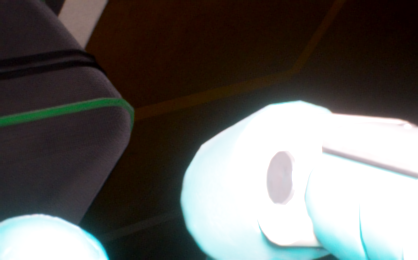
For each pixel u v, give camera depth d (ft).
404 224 0.388
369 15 10.815
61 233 0.537
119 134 2.669
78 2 3.089
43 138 2.479
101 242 10.879
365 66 11.705
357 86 11.981
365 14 10.741
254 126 0.492
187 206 0.522
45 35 2.683
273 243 0.486
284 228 0.460
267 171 0.472
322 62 10.953
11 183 2.500
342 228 0.423
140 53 8.699
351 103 12.241
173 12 8.550
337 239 0.430
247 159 0.484
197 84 9.673
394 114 13.370
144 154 10.045
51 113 2.491
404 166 0.396
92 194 2.789
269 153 0.475
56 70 2.607
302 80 10.978
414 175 0.390
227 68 9.798
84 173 2.680
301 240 0.454
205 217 0.509
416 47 12.198
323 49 10.742
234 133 0.501
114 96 2.660
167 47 8.887
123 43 8.438
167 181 10.782
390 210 0.396
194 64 9.372
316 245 0.464
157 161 10.317
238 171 0.483
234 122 10.725
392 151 0.406
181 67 9.272
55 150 2.522
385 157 0.407
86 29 3.212
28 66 2.585
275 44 10.028
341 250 0.434
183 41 8.973
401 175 0.396
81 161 2.626
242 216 0.486
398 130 0.425
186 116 9.999
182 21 8.732
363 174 0.415
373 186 0.408
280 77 10.603
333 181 0.429
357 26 10.832
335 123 0.457
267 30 9.731
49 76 2.581
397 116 13.490
